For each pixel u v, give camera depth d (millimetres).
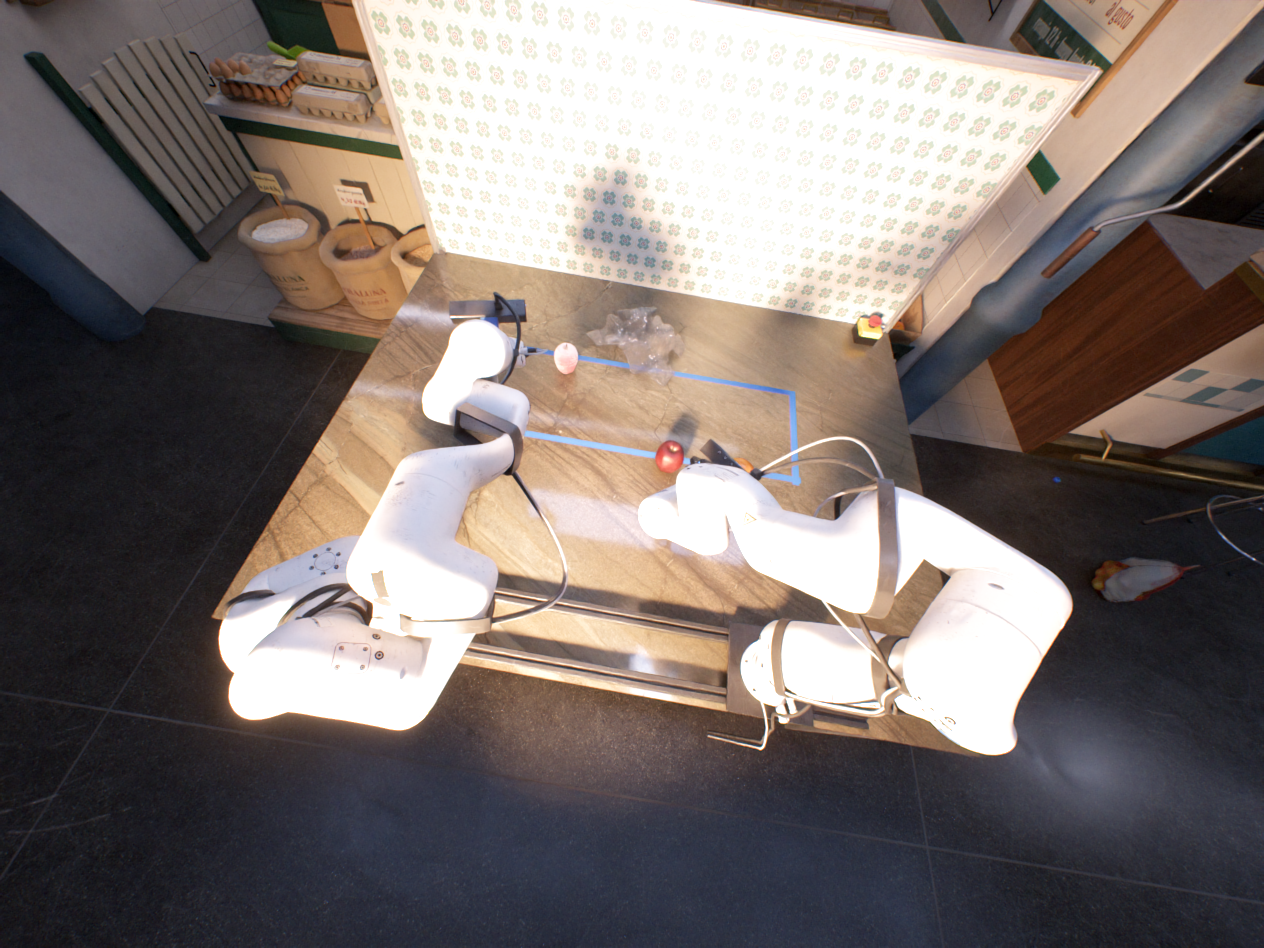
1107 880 1511
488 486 1085
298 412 2167
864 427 1279
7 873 1300
